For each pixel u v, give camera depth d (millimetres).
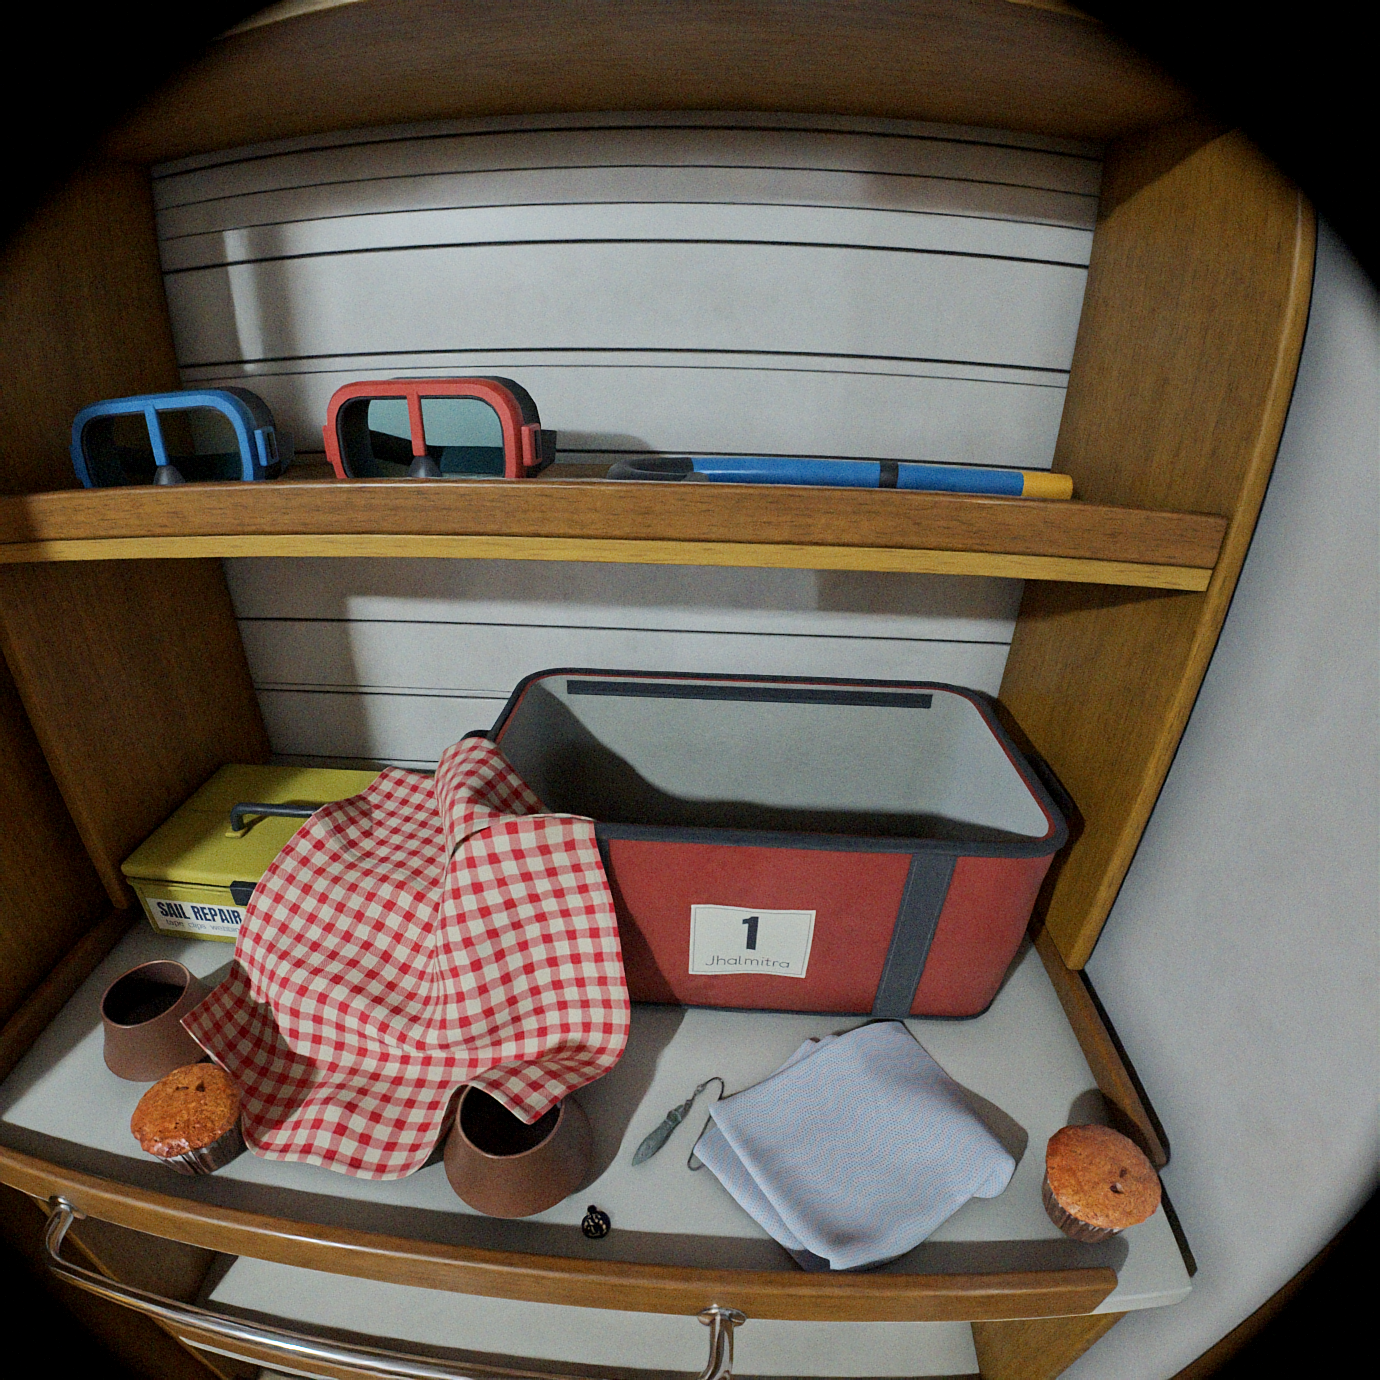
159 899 651
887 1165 493
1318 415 381
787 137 567
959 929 554
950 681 810
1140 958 565
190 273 639
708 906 554
